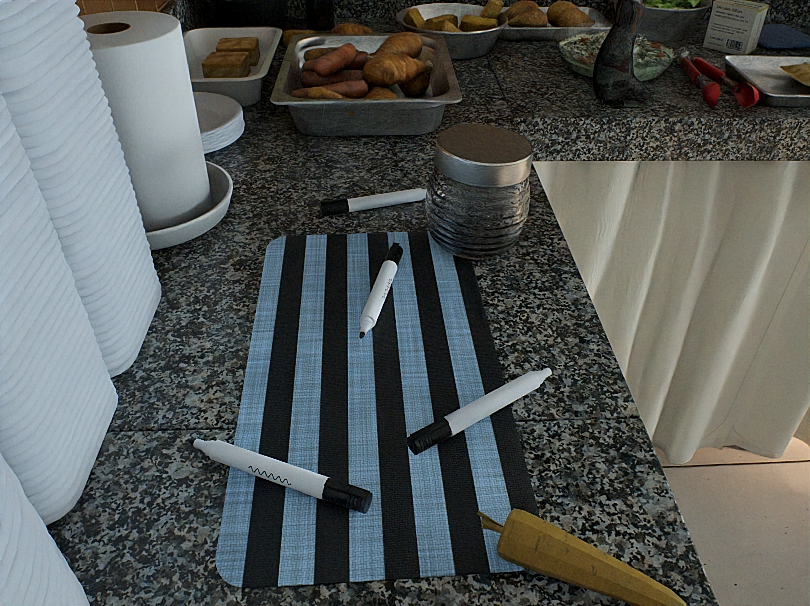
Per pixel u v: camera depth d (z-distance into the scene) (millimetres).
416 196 806
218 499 473
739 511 1578
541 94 1114
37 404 419
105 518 459
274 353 594
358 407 543
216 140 890
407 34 1090
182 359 589
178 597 414
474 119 1024
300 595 417
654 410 1496
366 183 854
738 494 1617
